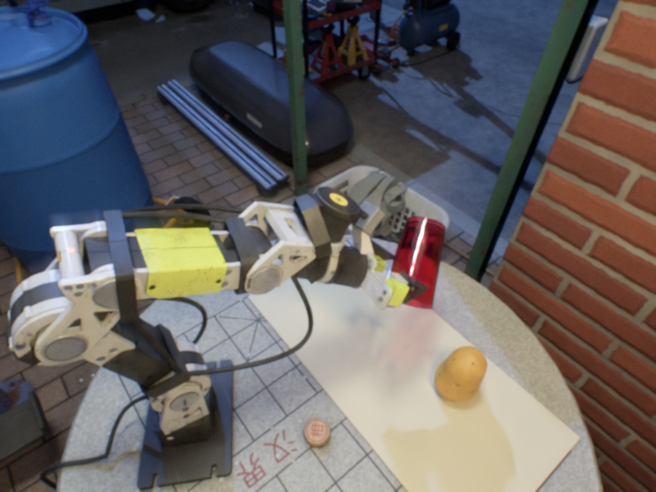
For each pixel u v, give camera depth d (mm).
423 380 722
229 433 655
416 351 759
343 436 662
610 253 744
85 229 418
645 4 559
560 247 815
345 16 2581
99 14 3853
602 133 667
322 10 2596
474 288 859
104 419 680
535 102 930
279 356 525
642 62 588
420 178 2272
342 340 774
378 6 2694
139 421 678
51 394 1460
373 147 2468
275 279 488
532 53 3335
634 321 767
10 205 1312
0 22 1273
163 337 553
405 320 804
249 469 630
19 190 1277
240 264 462
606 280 773
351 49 2847
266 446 652
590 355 876
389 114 2718
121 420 679
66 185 1322
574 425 676
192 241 460
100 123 1333
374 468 632
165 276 417
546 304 904
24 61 1133
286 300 834
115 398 703
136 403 697
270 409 690
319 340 774
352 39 2828
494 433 664
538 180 788
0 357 1554
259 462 637
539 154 2422
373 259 568
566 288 847
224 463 627
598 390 901
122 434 664
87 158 1327
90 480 621
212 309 822
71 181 1324
